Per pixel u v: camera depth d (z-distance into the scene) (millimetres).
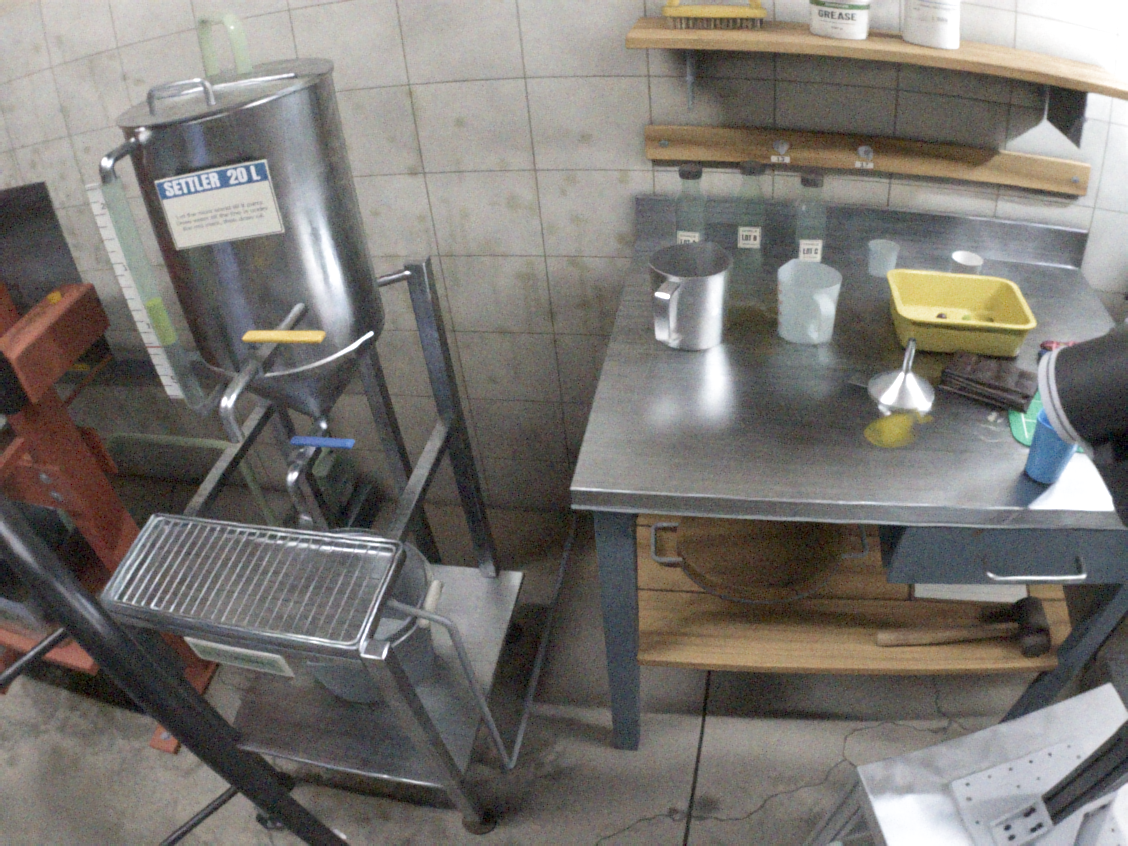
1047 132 1201
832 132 1299
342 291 1004
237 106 775
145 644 1082
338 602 1011
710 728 1573
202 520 1107
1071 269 1355
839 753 1490
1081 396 356
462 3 1222
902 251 1414
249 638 956
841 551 1379
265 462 2150
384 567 1056
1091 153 1204
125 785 1455
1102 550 919
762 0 1146
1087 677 1498
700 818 1403
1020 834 857
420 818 1430
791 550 1387
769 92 1267
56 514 1552
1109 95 951
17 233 1224
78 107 1425
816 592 1367
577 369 1765
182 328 1847
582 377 1778
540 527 2069
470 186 1488
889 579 1012
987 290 1206
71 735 1552
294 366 1020
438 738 1130
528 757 1544
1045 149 1226
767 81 1253
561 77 1306
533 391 1827
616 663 1289
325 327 1009
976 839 874
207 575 1053
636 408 1089
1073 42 1060
